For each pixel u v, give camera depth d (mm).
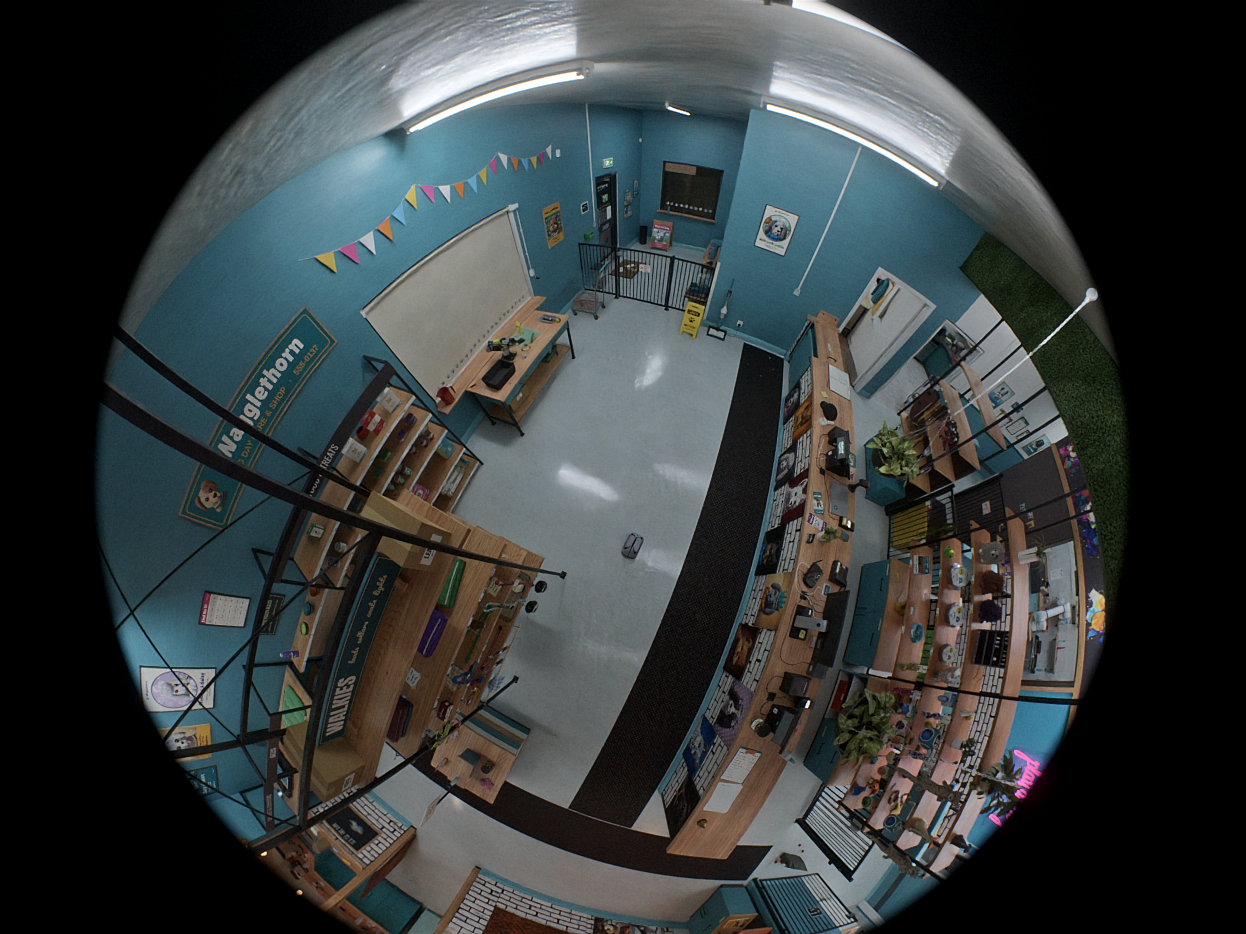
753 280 3128
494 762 1568
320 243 860
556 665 2446
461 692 1296
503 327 3239
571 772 1954
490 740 1675
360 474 1683
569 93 1091
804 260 2490
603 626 2601
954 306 1572
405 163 980
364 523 485
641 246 5593
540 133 1740
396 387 2008
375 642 776
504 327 3241
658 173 3993
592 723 2196
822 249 2228
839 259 2205
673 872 1251
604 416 3542
